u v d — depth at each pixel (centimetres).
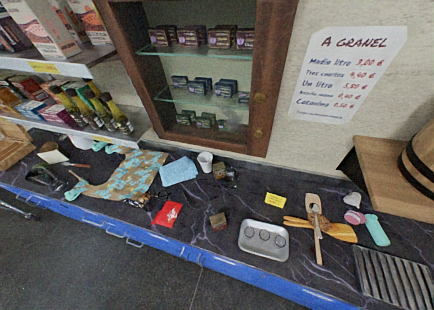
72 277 143.1
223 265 91.0
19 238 168.0
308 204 79.4
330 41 45.5
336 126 63.0
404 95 49.9
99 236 163.0
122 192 89.9
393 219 73.5
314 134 68.4
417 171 44.8
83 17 51.9
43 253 157.2
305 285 60.8
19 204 193.2
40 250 159.1
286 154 81.4
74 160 109.6
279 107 64.2
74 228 170.1
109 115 68.0
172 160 104.0
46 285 141.0
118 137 70.2
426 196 44.9
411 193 46.8
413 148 46.0
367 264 62.0
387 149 57.3
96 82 83.9
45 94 96.0
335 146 69.7
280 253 67.1
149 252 150.6
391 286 57.9
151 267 143.0
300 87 56.4
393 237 69.1
